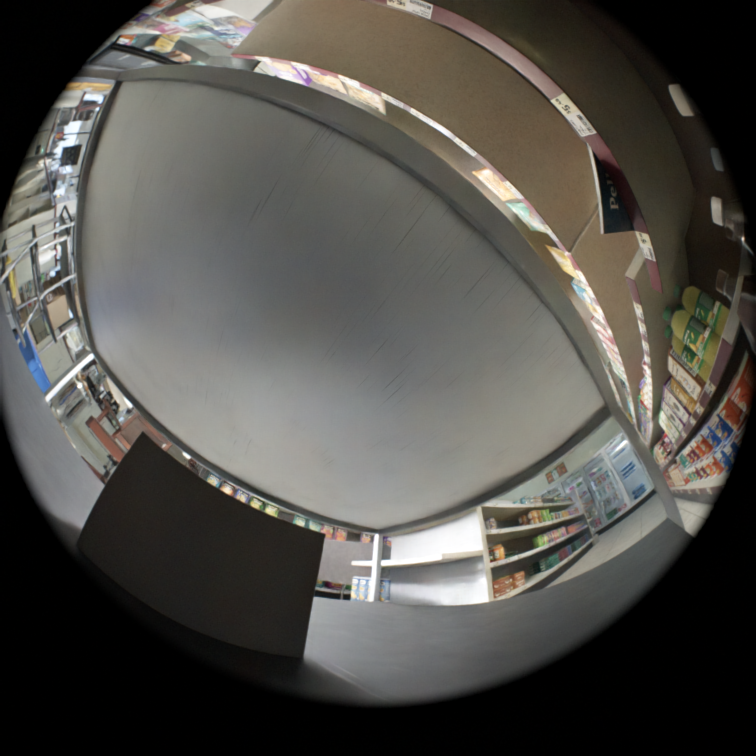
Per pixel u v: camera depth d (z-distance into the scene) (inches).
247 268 12.06
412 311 12.59
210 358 15.57
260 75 5.86
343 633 4.31
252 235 11.18
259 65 32.26
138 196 9.51
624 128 3.20
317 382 15.41
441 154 24.50
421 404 15.69
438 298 12.15
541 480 134.33
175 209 10.31
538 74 3.69
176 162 8.77
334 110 7.17
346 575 40.03
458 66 11.22
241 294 12.83
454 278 11.59
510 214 27.02
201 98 6.71
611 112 3.08
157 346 16.01
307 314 13.12
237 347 14.72
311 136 8.73
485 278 11.43
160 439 48.81
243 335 14.19
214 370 16.14
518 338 12.86
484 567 23.03
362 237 11.02
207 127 7.93
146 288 13.16
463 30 3.41
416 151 7.93
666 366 12.83
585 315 33.11
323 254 11.52
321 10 7.18
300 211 10.55
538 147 14.12
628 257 16.48
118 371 20.71
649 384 15.01
